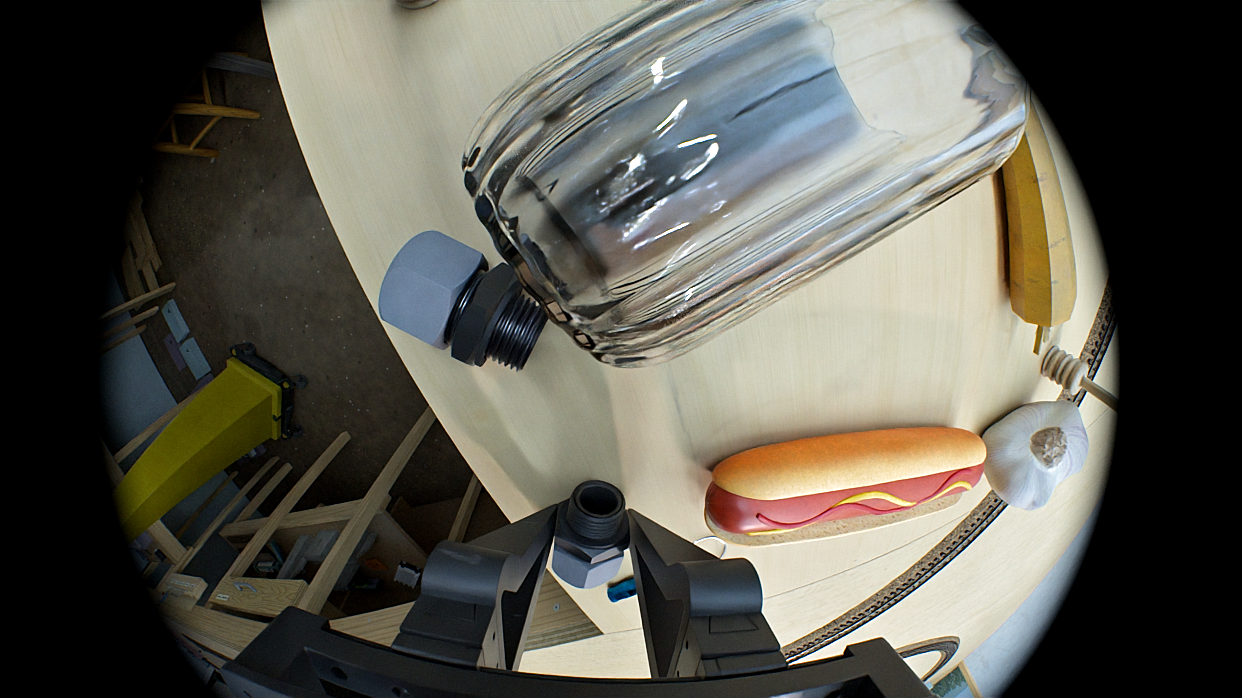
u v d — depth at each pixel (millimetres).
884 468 112
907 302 112
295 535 959
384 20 68
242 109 711
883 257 104
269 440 1449
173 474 691
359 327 1194
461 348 87
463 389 125
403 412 1368
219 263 1027
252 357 1168
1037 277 84
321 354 1239
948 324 115
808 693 52
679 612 107
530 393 126
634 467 143
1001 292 108
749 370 124
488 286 85
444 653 57
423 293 80
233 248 1008
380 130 84
